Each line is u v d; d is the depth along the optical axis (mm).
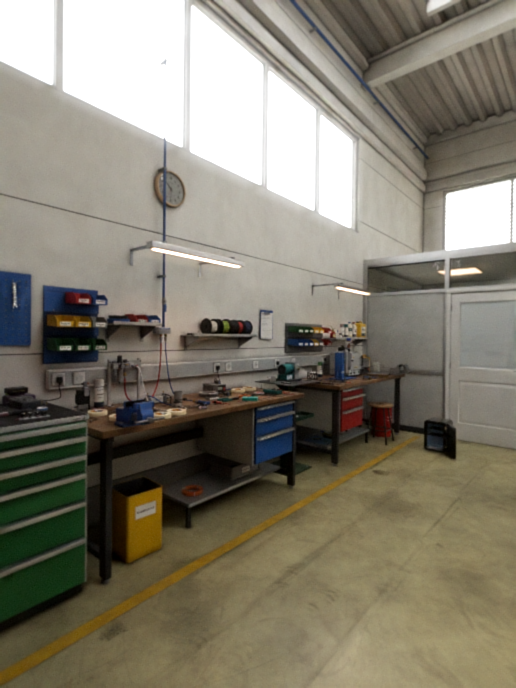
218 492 3080
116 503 2501
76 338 2740
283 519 3026
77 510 2068
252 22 4056
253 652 1751
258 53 4315
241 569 2372
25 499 1874
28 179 2514
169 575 2304
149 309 3229
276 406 3333
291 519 3027
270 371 4490
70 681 1595
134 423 2270
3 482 1801
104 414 2542
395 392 5710
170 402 2943
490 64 6278
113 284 2979
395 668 1675
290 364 4199
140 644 1789
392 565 2432
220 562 2443
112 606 2037
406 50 5758
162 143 3303
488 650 1778
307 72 4862
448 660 1720
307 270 5072
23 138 2489
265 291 4398
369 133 6269
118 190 2999
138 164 3129
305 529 2873
